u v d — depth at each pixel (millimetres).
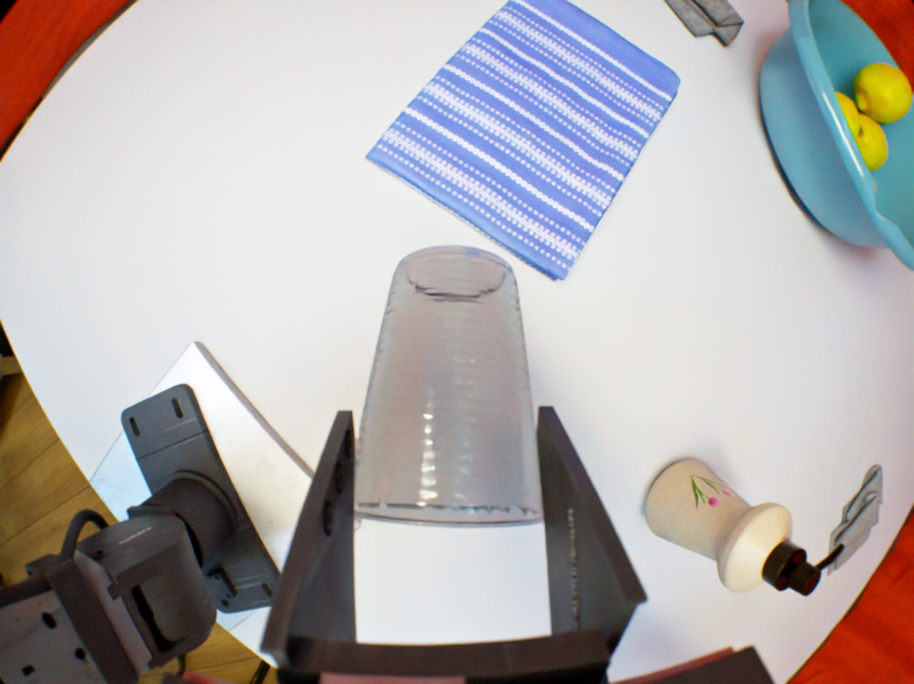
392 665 55
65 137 247
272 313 290
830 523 382
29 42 162
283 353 293
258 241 285
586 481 93
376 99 289
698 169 325
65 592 97
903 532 421
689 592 352
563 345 317
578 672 56
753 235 336
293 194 286
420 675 53
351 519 112
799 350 352
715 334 335
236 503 273
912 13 162
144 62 255
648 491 335
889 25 215
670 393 332
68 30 201
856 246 362
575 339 318
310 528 77
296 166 285
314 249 291
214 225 280
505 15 282
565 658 56
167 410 262
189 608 160
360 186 292
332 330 296
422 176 285
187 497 235
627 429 328
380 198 295
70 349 265
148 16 248
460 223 303
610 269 319
